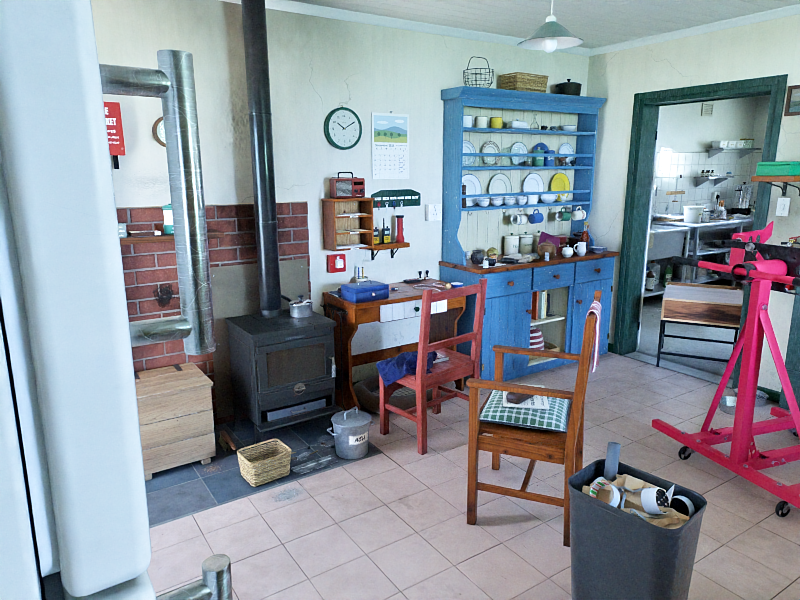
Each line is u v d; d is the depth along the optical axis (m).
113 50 2.988
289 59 3.492
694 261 2.930
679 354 4.596
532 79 4.295
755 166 8.243
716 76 4.074
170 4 3.094
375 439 3.453
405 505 2.783
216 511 2.747
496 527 2.615
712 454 3.038
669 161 7.270
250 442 3.413
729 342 4.912
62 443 0.350
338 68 3.674
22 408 0.345
